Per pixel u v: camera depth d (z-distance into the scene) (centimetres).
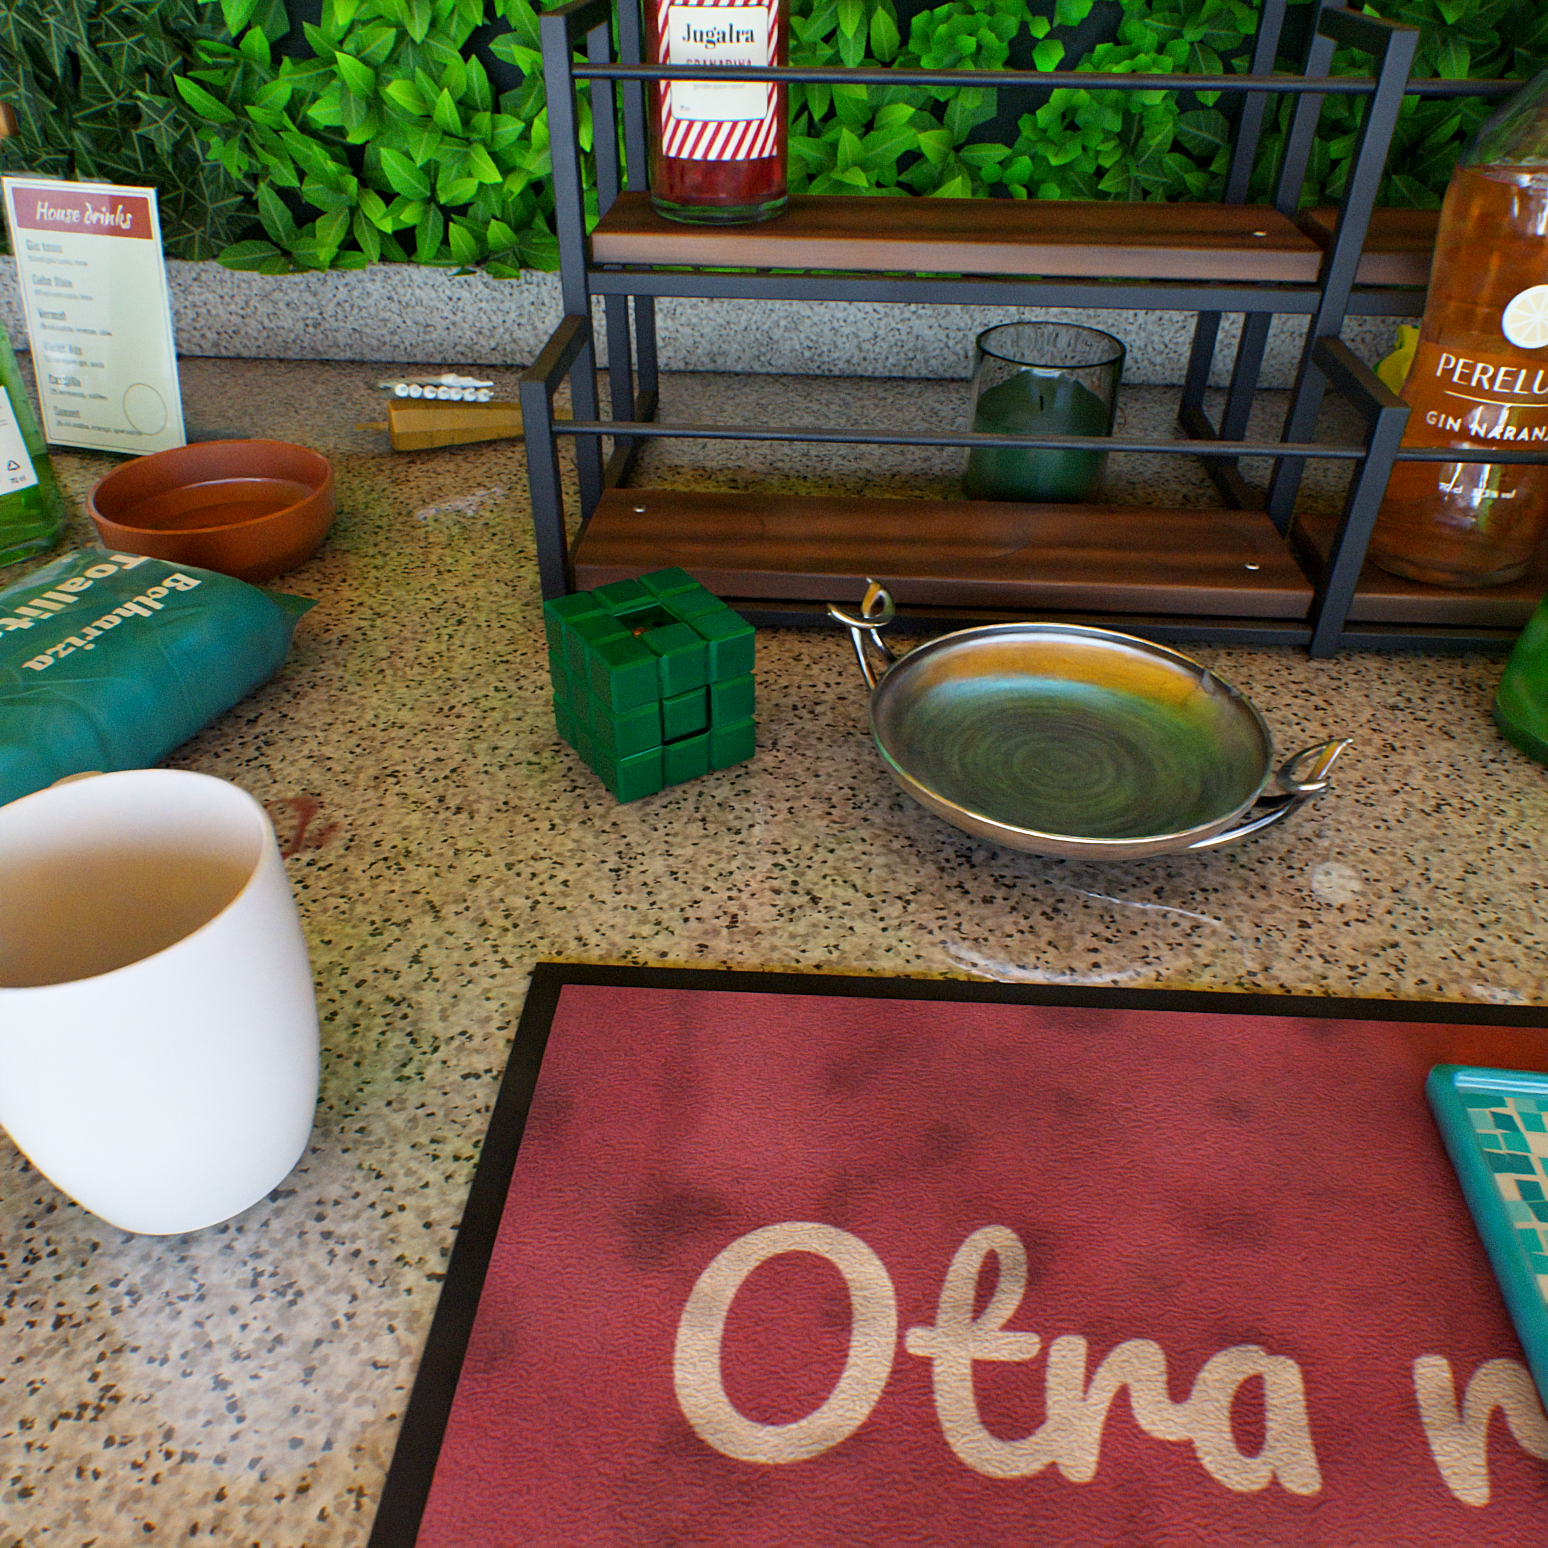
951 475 75.5
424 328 89.4
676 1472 28.4
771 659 57.9
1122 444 53.4
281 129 81.5
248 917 28.9
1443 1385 30.2
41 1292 32.1
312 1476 28.6
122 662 47.7
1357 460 53.8
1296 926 43.7
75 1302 31.9
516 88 79.4
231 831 33.2
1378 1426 29.4
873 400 85.9
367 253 82.5
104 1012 27.0
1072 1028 39.3
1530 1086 36.5
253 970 29.5
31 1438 29.2
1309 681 56.8
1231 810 43.1
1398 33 52.2
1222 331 86.1
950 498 72.8
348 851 46.5
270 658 53.8
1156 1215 33.9
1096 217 63.2
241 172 81.9
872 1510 27.8
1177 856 46.7
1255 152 73.2
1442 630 58.0
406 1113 36.8
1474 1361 30.7
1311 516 64.2
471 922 43.4
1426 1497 28.1
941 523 63.1
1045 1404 29.7
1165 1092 37.3
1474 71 72.8
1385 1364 30.6
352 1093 37.4
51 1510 27.9
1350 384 55.0
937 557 60.0
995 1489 28.2
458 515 70.3
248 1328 31.4
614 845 46.9
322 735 52.6
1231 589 57.8
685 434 54.3
